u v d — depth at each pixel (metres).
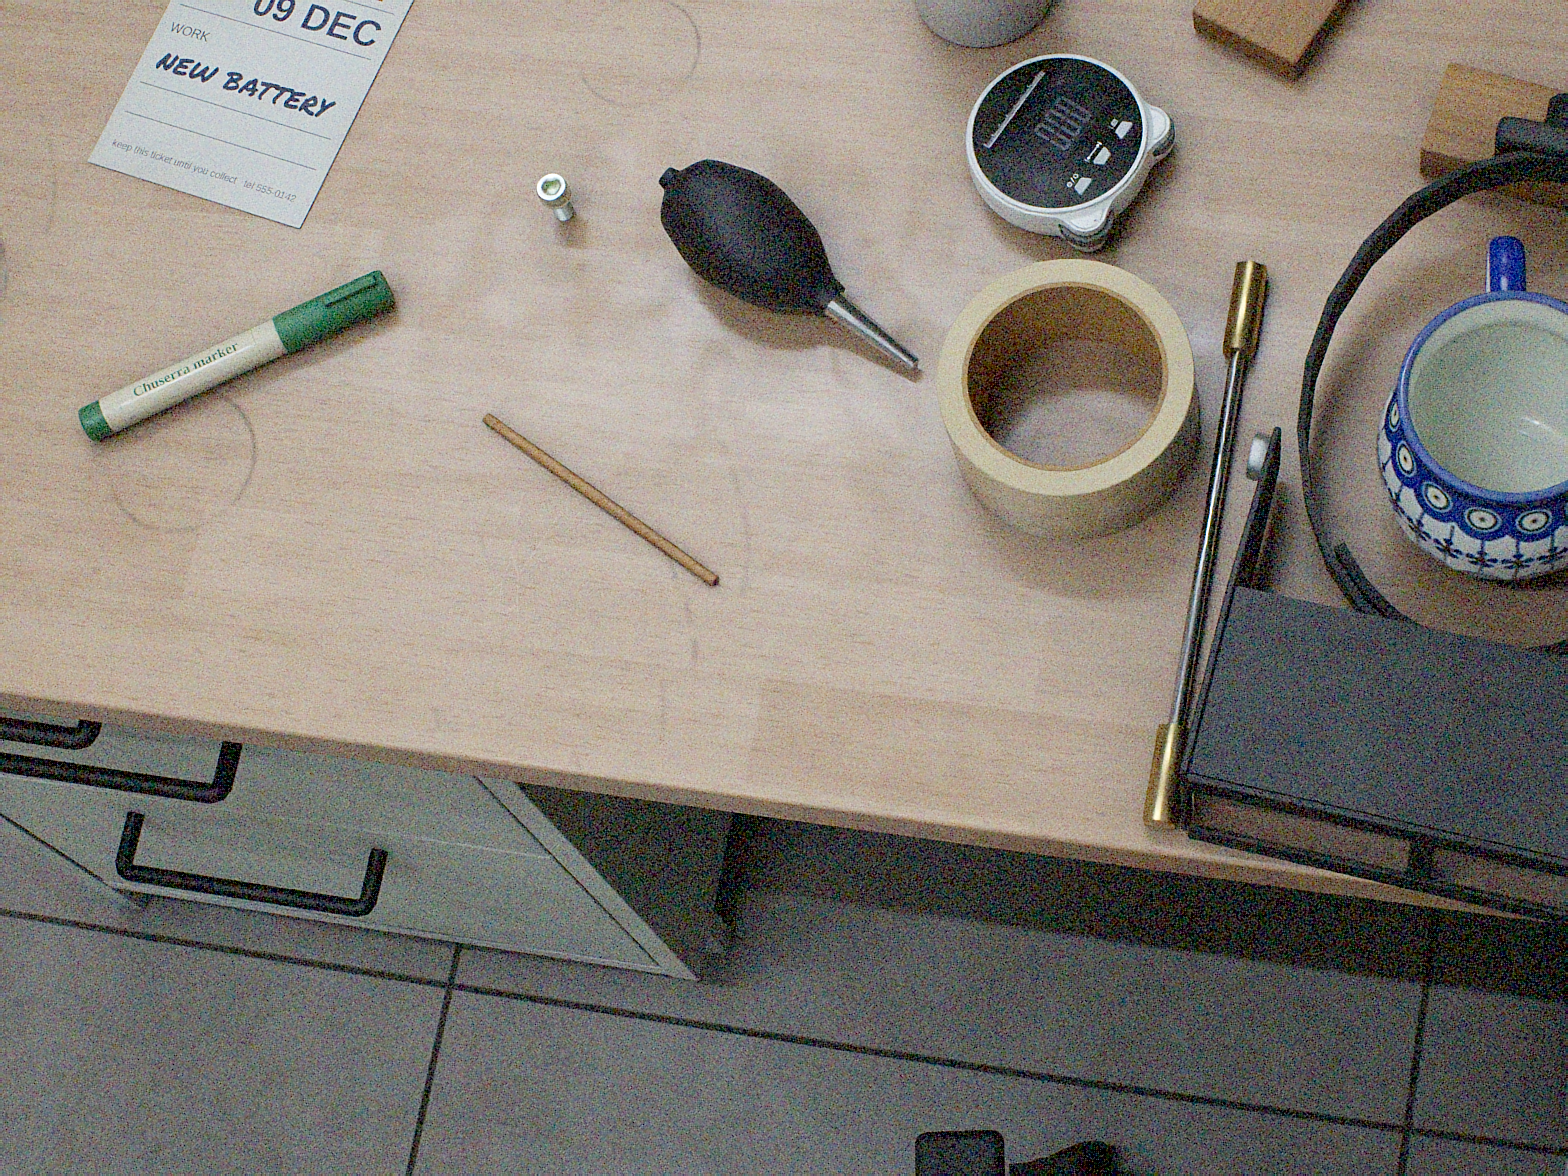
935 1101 1.859
